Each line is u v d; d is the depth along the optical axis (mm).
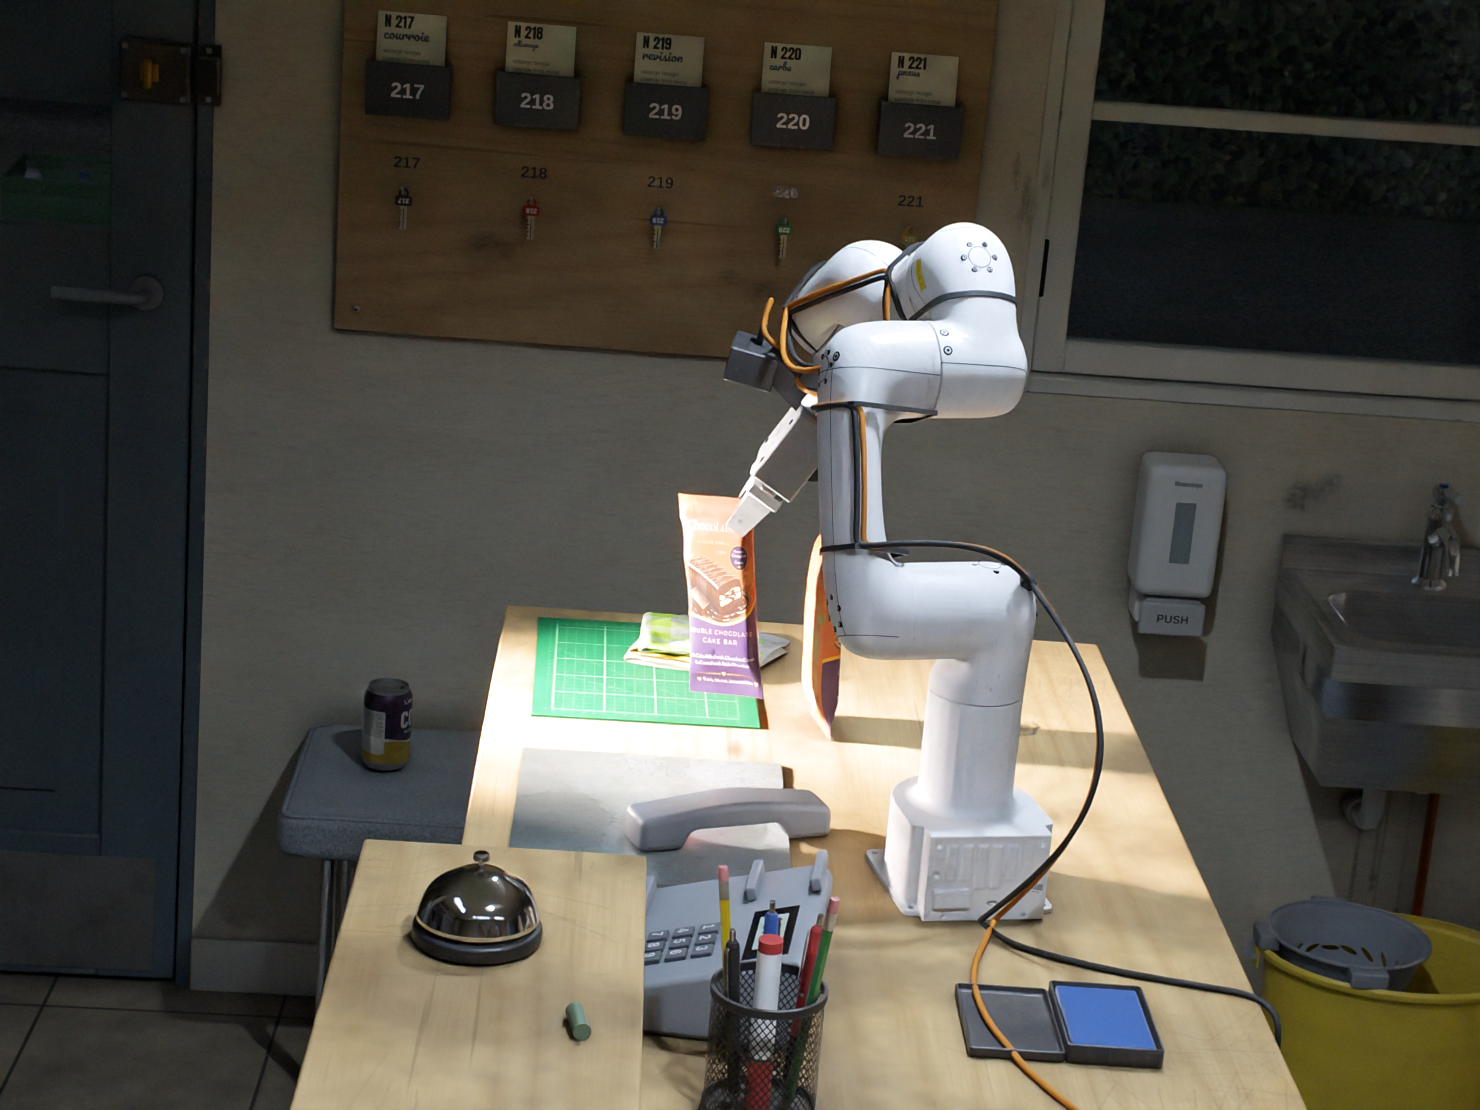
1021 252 3902
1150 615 3951
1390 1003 3867
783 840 2470
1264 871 4175
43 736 4066
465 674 4050
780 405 3953
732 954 1939
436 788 3829
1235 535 4027
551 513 3987
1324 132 3901
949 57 3806
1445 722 3733
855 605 2284
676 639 2917
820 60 3799
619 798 2533
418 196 3838
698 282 3883
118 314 3892
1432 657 3705
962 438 3974
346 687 4050
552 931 1889
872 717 2798
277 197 3849
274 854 4119
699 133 3792
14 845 4107
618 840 2440
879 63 3807
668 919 2195
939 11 3790
